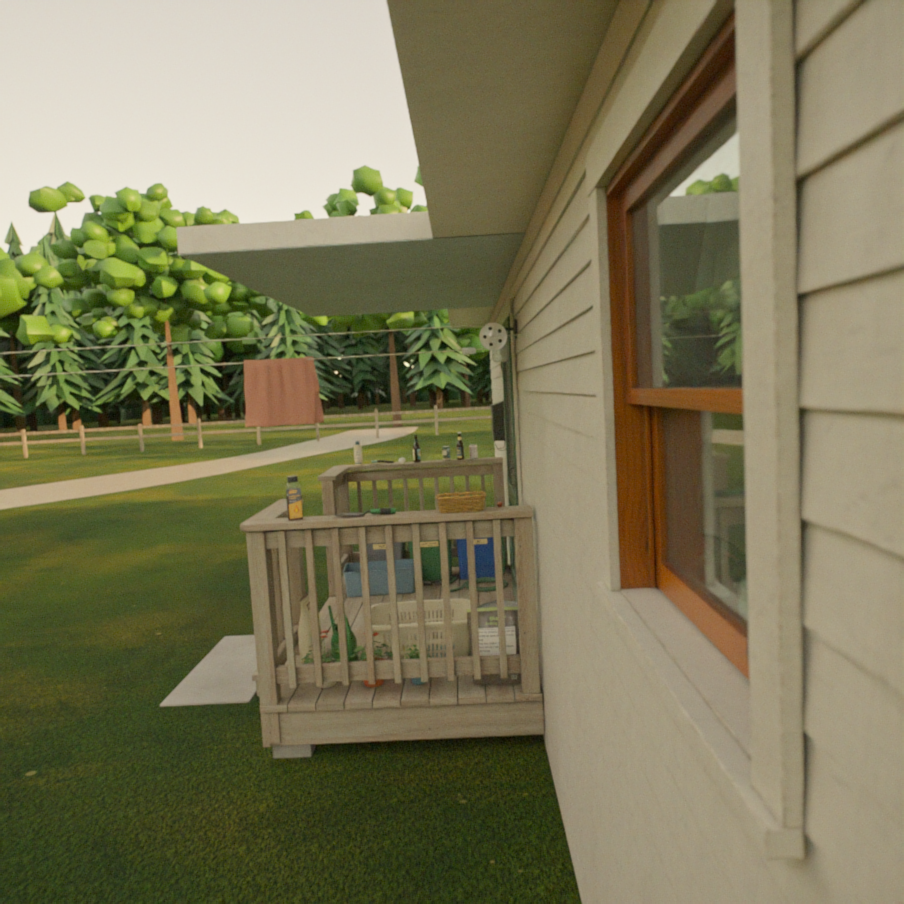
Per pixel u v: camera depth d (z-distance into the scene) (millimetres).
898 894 568
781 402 681
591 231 1550
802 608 701
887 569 566
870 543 572
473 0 1256
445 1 1254
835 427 634
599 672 1891
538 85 1631
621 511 1539
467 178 2327
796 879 753
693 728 943
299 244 3226
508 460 5116
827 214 623
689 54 892
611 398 1519
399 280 4365
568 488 2287
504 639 3517
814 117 632
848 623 618
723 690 1031
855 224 577
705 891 1066
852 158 586
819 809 693
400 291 4851
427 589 5500
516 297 3999
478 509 3468
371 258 3596
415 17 1302
